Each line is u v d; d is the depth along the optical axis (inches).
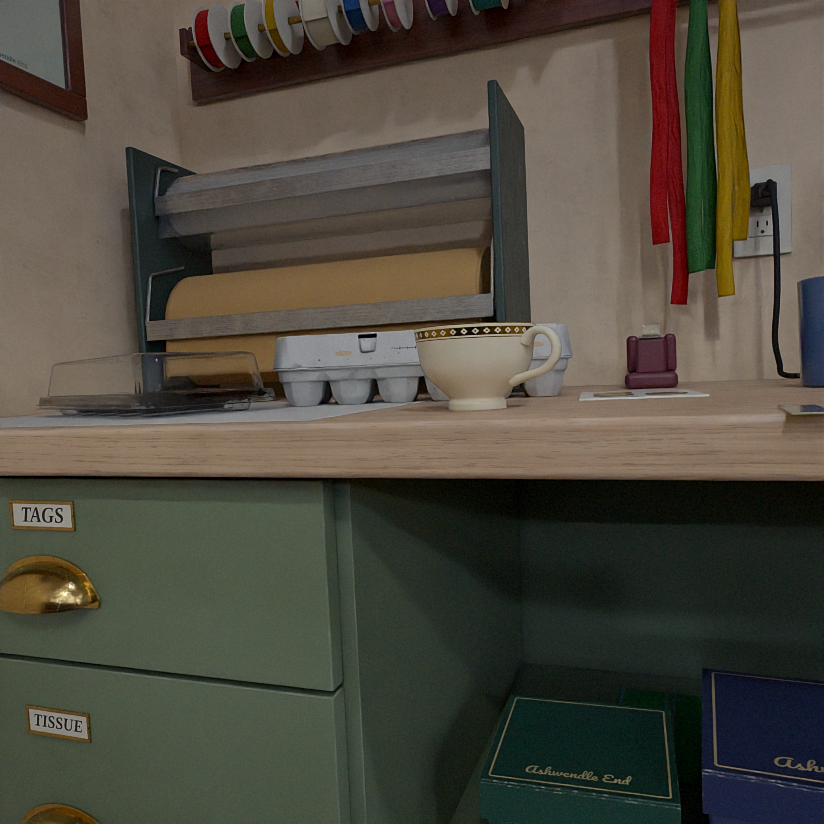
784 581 36.90
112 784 21.82
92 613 21.60
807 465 13.82
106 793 21.93
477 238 41.54
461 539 29.77
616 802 20.53
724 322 37.50
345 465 17.11
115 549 21.13
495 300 36.67
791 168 35.97
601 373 39.77
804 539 36.45
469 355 19.06
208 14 41.12
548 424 15.45
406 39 41.29
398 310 35.01
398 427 16.60
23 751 22.97
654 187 34.48
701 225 33.97
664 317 38.47
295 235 45.42
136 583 20.96
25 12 35.65
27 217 35.92
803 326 24.77
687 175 34.14
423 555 25.05
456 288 34.64
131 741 21.45
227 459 18.20
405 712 22.98
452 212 41.92
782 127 35.98
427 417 17.63
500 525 36.89
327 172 37.27
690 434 14.49
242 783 20.22
